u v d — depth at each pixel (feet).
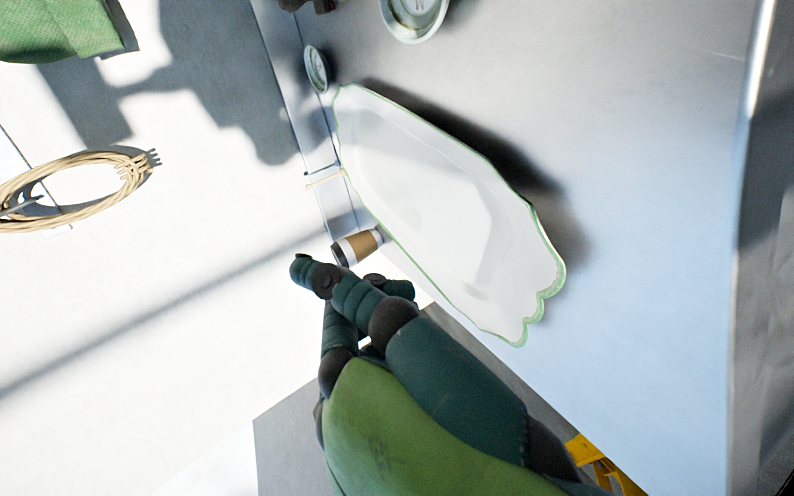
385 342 0.346
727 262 0.545
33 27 1.411
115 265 1.900
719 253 0.547
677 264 0.601
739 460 0.695
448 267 1.349
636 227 0.632
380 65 1.260
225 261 2.156
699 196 0.536
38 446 1.944
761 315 0.608
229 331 2.266
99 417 2.039
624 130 0.584
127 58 1.728
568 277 0.819
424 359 0.303
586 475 5.418
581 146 0.660
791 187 0.634
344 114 1.704
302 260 0.492
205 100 1.918
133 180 1.686
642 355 0.736
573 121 0.655
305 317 2.493
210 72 1.899
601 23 0.556
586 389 0.929
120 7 1.676
